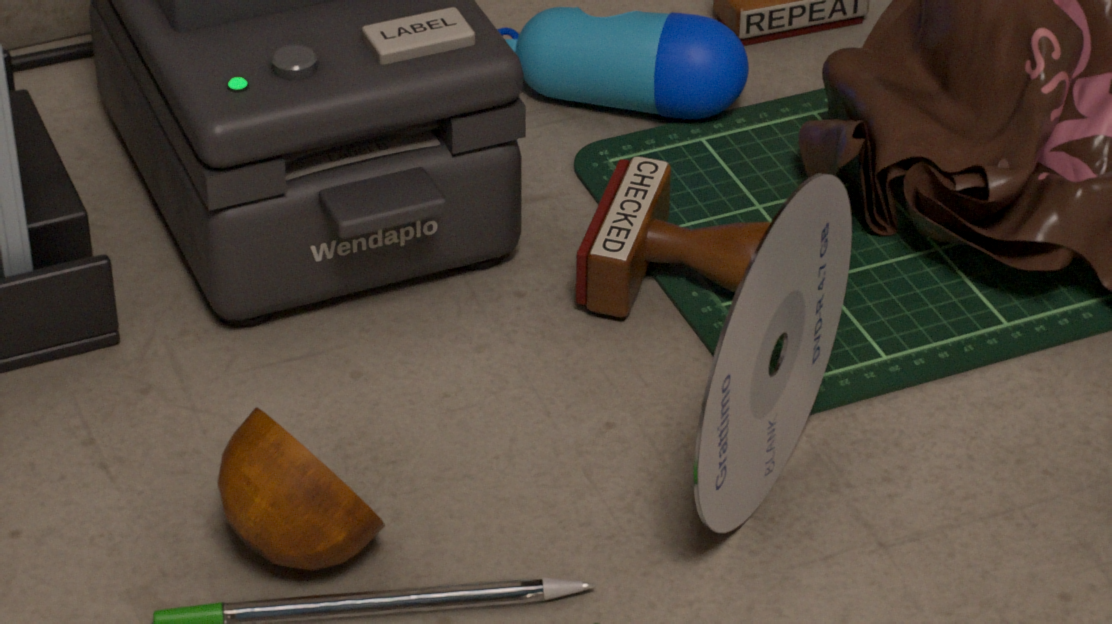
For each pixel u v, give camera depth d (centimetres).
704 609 82.8
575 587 82.8
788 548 85.1
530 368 92.4
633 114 105.3
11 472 87.7
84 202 100.1
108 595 83.1
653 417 90.3
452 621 82.3
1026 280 96.3
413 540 85.3
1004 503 86.9
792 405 86.7
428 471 88.0
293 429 89.6
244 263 91.5
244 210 90.5
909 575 84.2
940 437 89.6
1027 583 83.9
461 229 94.6
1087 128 97.7
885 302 95.2
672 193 100.5
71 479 87.4
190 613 81.5
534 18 104.8
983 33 97.3
